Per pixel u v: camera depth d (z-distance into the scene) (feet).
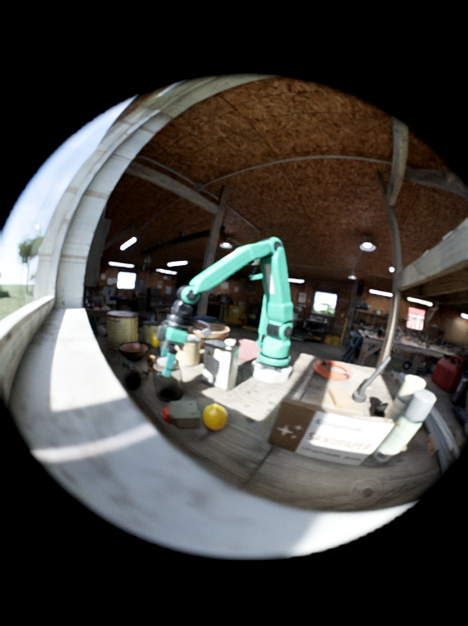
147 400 1.175
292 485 0.512
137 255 14.899
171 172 3.038
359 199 3.226
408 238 3.871
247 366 2.427
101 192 0.901
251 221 6.771
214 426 0.945
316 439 0.751
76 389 0.217
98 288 16.764
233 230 8.125
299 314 21.567
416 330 12.987
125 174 2.476
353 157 1.605
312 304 20.598
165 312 27.210
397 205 2.523
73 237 0.869
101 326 8.877
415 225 2.839
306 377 2.194
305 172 2.843
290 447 0.839
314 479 0.536
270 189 4.036
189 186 3.975
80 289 1.143
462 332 7.555
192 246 11.773
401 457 0.428
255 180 3.630
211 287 1.343
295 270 16.545
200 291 1.290
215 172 3.277
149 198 4.401
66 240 0.799
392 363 11.506
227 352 1.590
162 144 1.686
